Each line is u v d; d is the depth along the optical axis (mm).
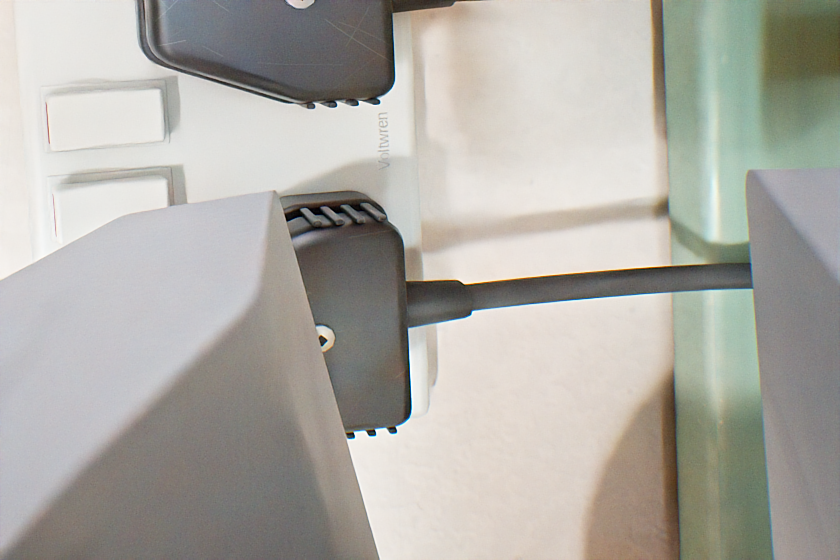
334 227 145
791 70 171
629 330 189
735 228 171
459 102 181
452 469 184
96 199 153
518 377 186
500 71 182
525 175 184
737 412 173
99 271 51
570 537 190
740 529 174
